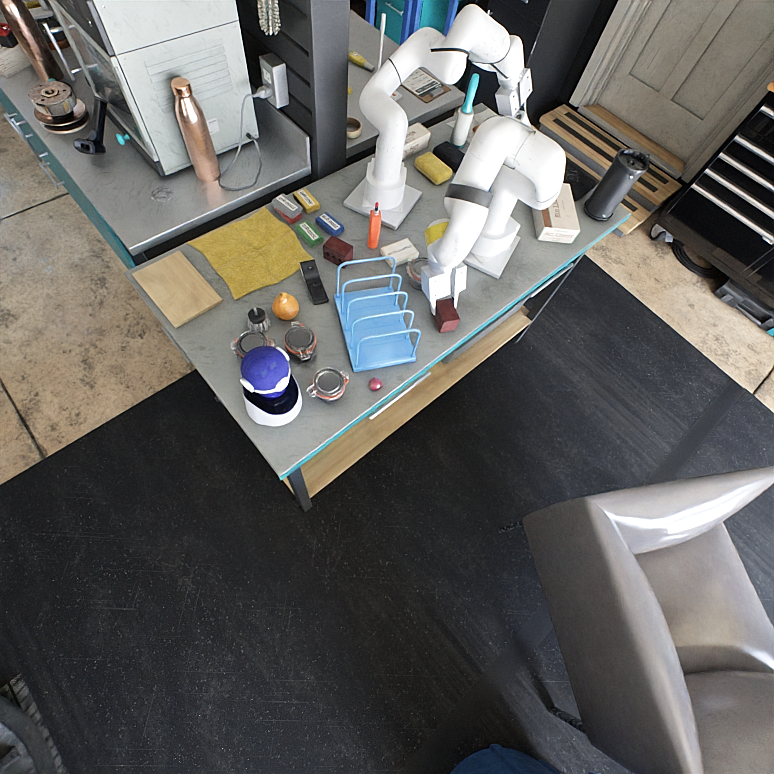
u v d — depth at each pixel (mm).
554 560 1332
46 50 1362
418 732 1484
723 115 2494
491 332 1994
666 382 2234
